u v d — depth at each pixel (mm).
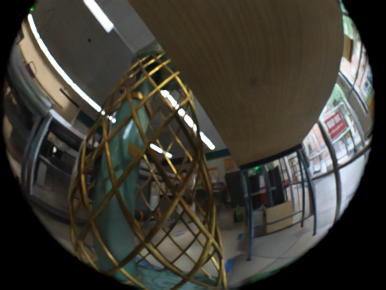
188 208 113
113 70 2753
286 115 310
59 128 519
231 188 2831
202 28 150
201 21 142
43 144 481
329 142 277
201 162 185
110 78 2941
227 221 1230
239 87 234
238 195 2559
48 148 1296
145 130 371
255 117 313
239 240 484
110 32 1954
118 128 193
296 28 116
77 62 2338
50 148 1360
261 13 117
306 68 174
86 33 1786
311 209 289
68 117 4546
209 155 6029
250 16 126
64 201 362
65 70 2426
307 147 3313
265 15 118
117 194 109
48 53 1444
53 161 465
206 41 166
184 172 6046
